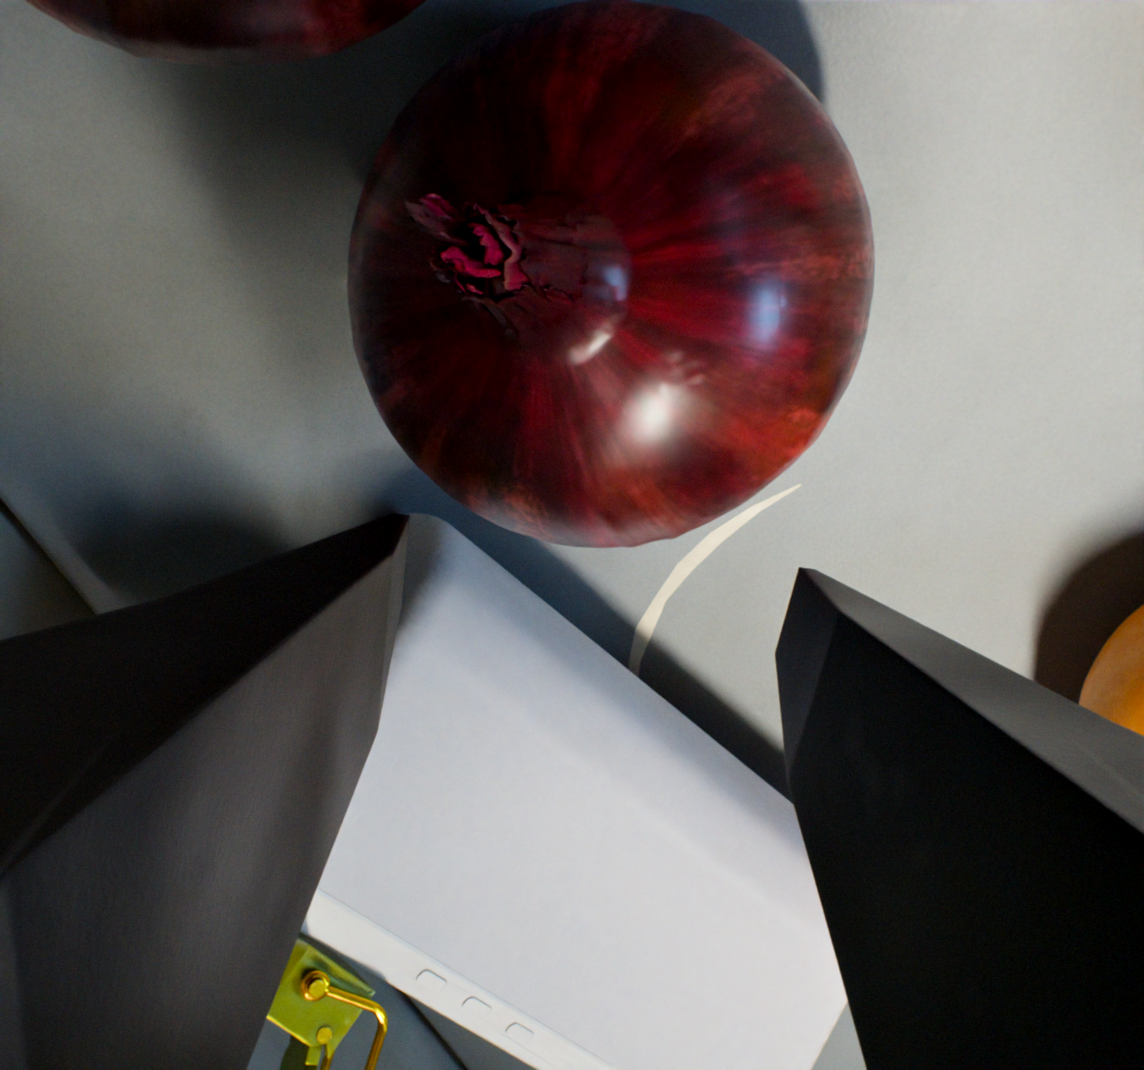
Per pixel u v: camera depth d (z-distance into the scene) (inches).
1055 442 10.04
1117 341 9.39
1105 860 2.78
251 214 9.36
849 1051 16.86
